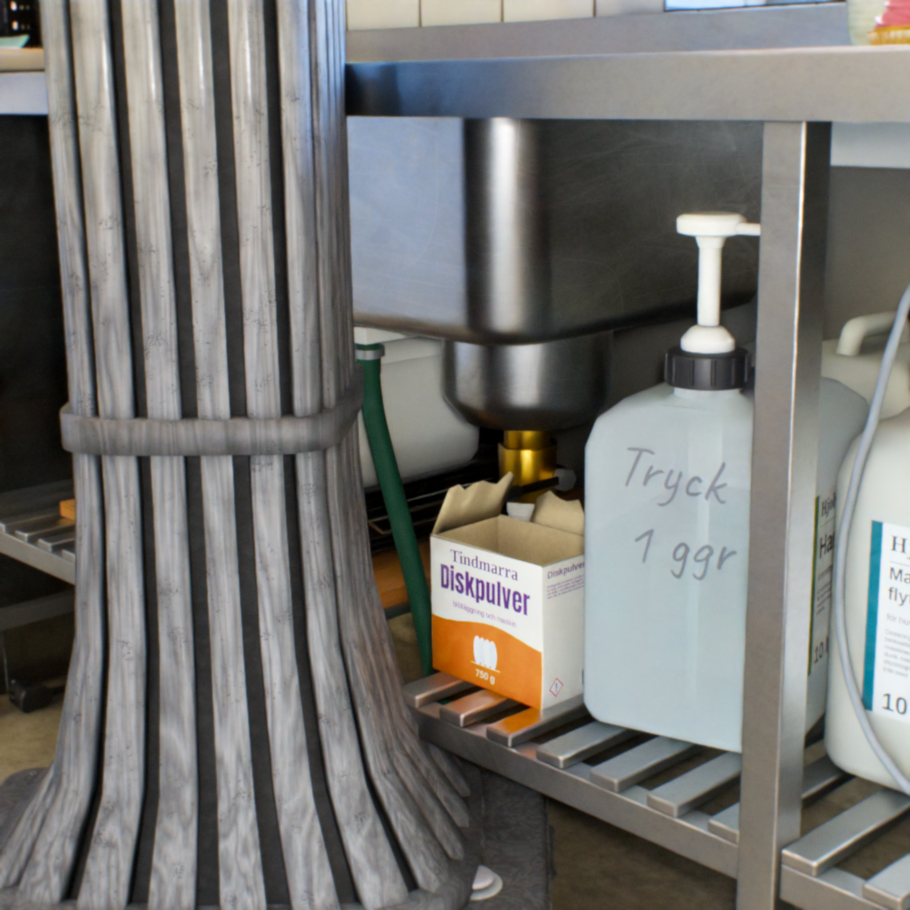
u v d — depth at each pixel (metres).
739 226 1.143
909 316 1.468
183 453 1.110
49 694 2.112
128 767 1.168
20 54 1.993
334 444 1.136
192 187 1.069
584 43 1.881
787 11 1.662
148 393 1.107
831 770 1.174
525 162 1.309
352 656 1.185
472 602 1.335
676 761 1.213
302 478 1.127
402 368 1.660
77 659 1.178
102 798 1.174
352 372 1.256
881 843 1.709
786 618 1.014
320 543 1.147
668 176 1.436
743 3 1.906
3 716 2.088
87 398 1.122
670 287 1.473
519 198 1.317
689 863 1.671
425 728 1.325
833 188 1.682
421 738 1.332
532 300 1.347
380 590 1.551
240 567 1.158
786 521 0.997
